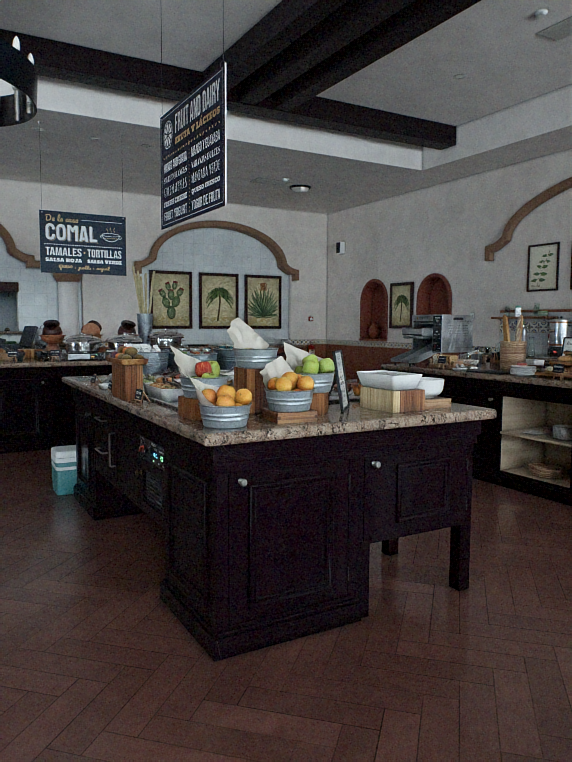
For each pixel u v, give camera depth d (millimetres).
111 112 7062
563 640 2681
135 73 6491
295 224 12659
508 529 4128
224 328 12140
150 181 10137
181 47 6234
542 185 8511
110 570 3411
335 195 11166
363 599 2871
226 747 1994
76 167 9245
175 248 11578
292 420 2621
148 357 4536
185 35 5973
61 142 7962
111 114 7063
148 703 2222
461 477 3115
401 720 2134
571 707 2212
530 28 5794
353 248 12285
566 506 4658
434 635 2718
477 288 9577
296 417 2627
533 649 2605
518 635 2722
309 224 12819
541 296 8591
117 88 6657
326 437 2671
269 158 8681
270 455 2544
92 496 4372
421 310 10742
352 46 5946
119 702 2227
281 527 2624
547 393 4803
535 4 5360
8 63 2801
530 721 2133
